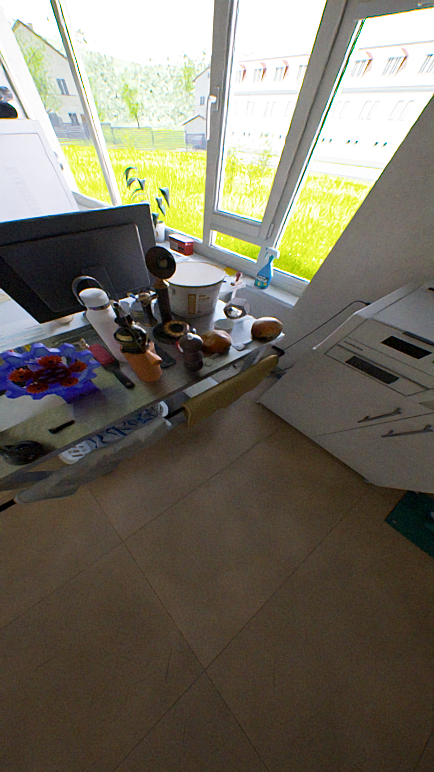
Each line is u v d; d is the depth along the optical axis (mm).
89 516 999
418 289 604
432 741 651
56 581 859
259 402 1408
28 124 1147
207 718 670
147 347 410
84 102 1406
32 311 667
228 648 758
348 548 939
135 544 937
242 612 814
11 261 518
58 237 534
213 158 1060
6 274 550
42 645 756
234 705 686
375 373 576
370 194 612
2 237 487
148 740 645
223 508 1027
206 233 1439
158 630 782
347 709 684
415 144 505
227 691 702
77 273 628
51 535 952
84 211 534
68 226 538
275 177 937
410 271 665
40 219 498
